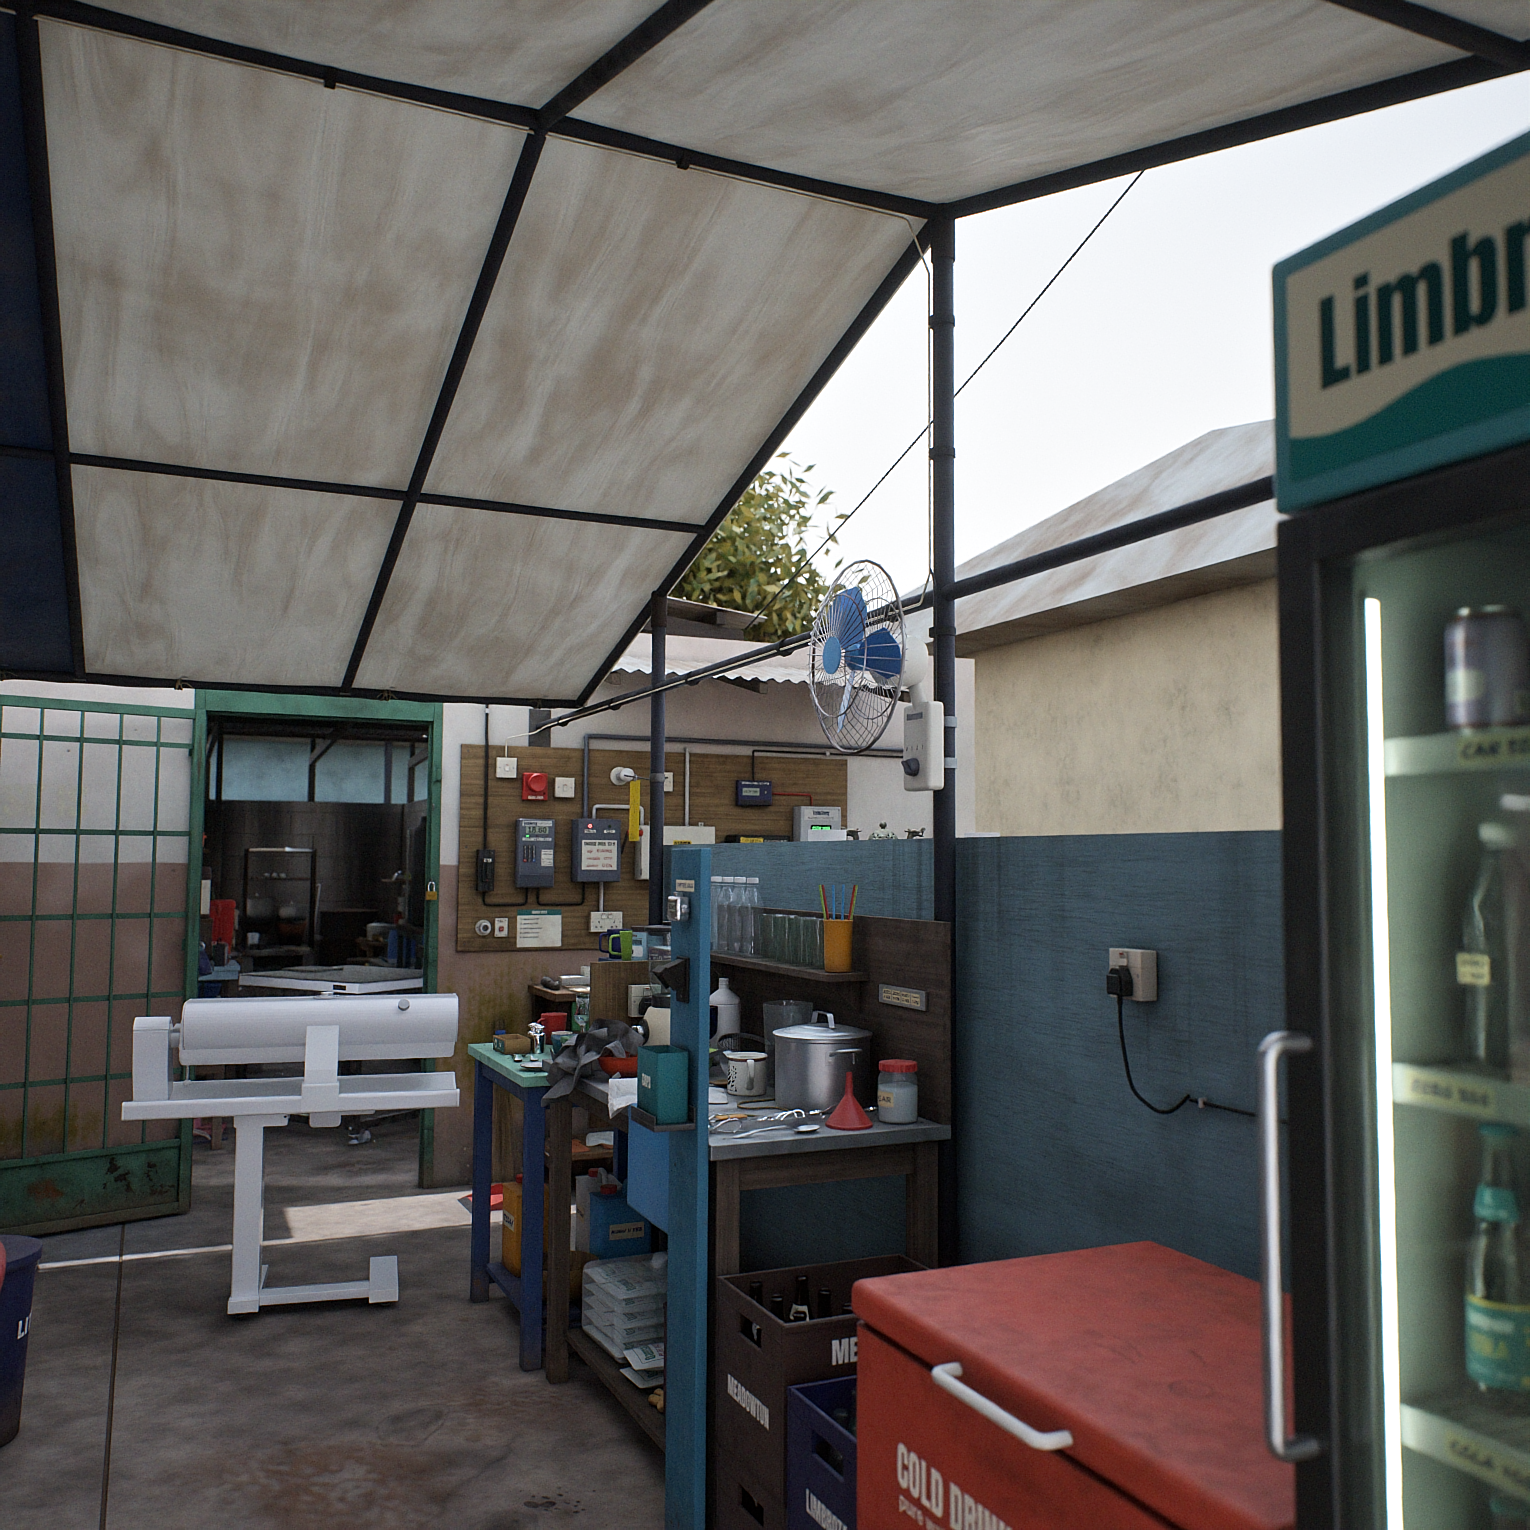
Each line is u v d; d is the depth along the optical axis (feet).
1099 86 6.637
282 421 11.417
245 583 13.824
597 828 19.887
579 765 20.189
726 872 13.712
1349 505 3.810
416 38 6.949
